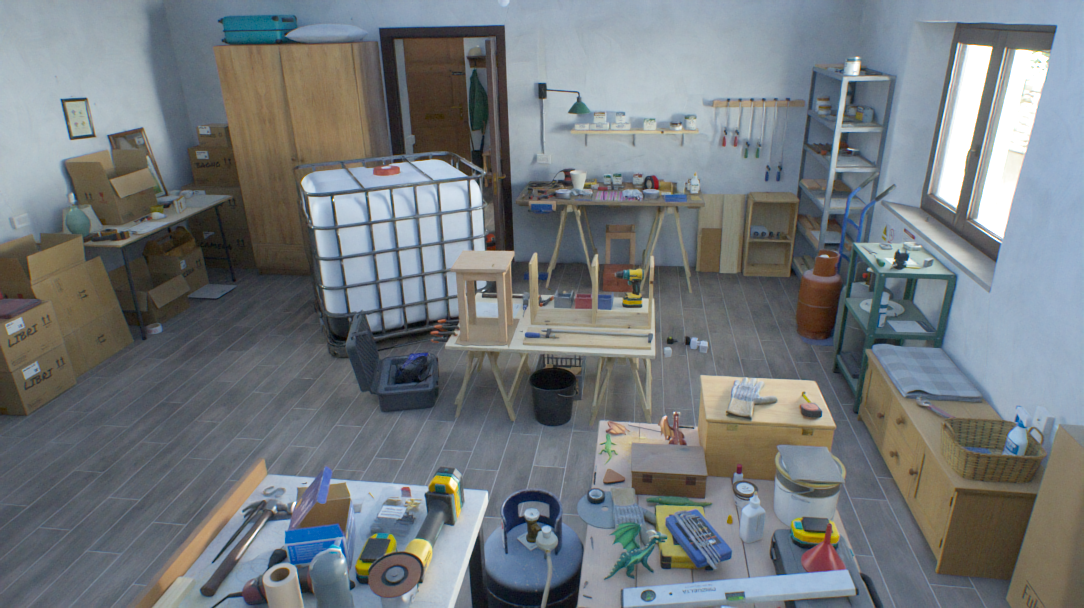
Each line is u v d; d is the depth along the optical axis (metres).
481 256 3.788
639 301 4.162
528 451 3.710
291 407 4.191
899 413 3.304
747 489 2.193
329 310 4.705
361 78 5.641
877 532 3.083
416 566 1.522
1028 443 2.753
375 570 1.516
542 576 2.108
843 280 5.571
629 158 6.036
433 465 3.614
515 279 6.130
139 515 3.308
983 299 3.329
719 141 5.874
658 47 5.657
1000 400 3.149
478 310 4.200
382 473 3.562
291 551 1.605
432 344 4.951
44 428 4.044
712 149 5.907
